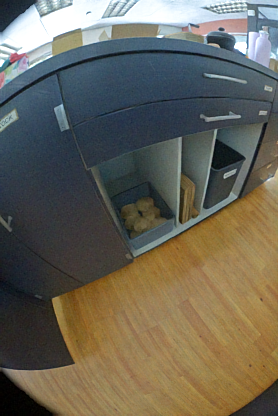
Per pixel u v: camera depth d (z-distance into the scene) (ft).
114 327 1.800
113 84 0.692
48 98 0.502
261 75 1.174
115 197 2.671
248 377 1.068
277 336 1.518
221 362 1.395
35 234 0.952
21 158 0.583
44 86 0.435
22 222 0.803
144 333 1.787
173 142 1.590
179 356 1.528
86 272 1.768
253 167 2.584
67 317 1.736
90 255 1.595
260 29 3.099
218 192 2.724
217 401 0.786
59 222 1.072
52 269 1.326
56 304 1.846
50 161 0.751
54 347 1.022
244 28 4.782
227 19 4.981
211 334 1.771
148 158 2.548
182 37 0.690
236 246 2.837
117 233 1.717
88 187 1.071
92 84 0.619
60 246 1.225
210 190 2.564
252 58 1.326
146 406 0.730
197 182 2.491
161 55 0.689
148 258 2.691
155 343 1.679
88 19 3.344
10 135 0.442
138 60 0.652
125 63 0.629
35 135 0.580
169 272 2.523
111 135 0.925
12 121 0.404
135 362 1.408
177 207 2.282
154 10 4.396
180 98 1.055
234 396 0.806
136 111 0.908
